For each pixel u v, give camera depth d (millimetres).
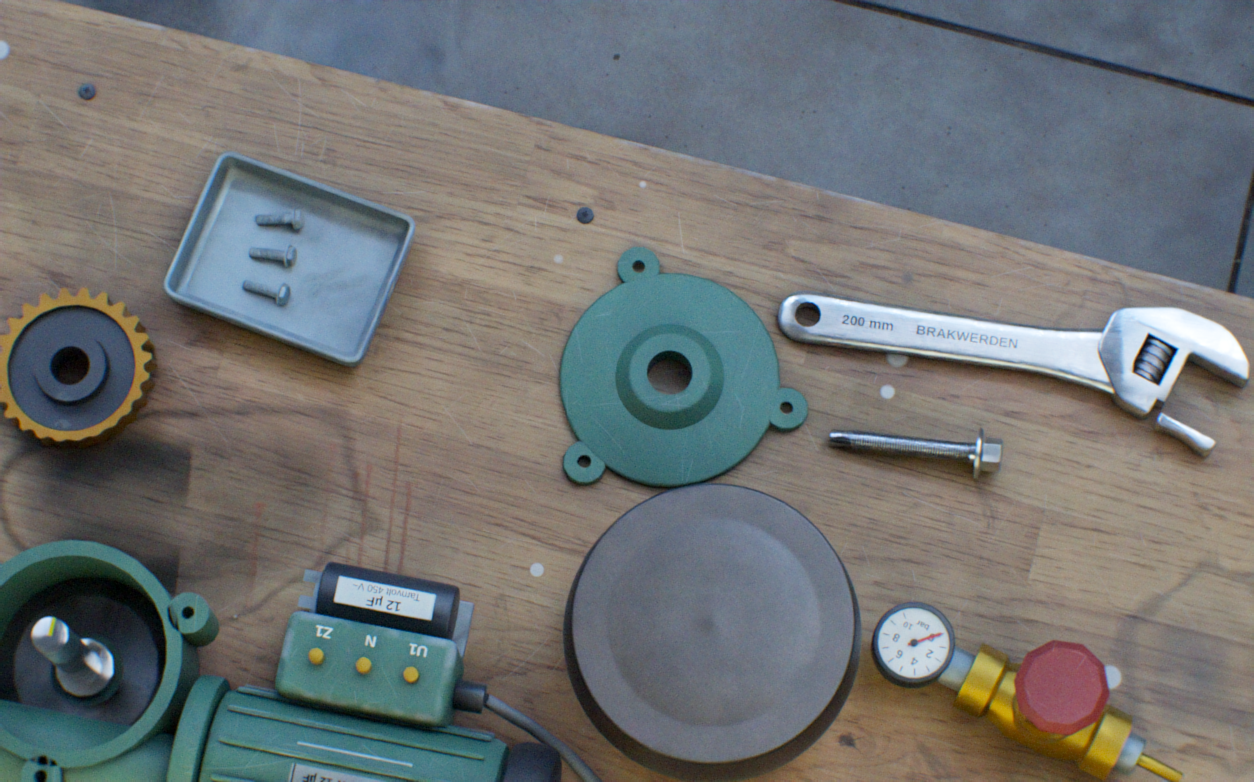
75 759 1572
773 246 1710
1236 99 2661
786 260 1707
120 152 1732
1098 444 1678
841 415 1685
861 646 1653
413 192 1722
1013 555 1663
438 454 1684
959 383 1688
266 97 1738
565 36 2681
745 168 2648
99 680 1626
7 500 1683
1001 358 1678
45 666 1636
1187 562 1660
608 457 1675
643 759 1574
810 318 1699
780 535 1579
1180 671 1645
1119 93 2658
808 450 1680
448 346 1699
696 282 1699
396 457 1684
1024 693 1538
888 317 1686
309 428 1689
